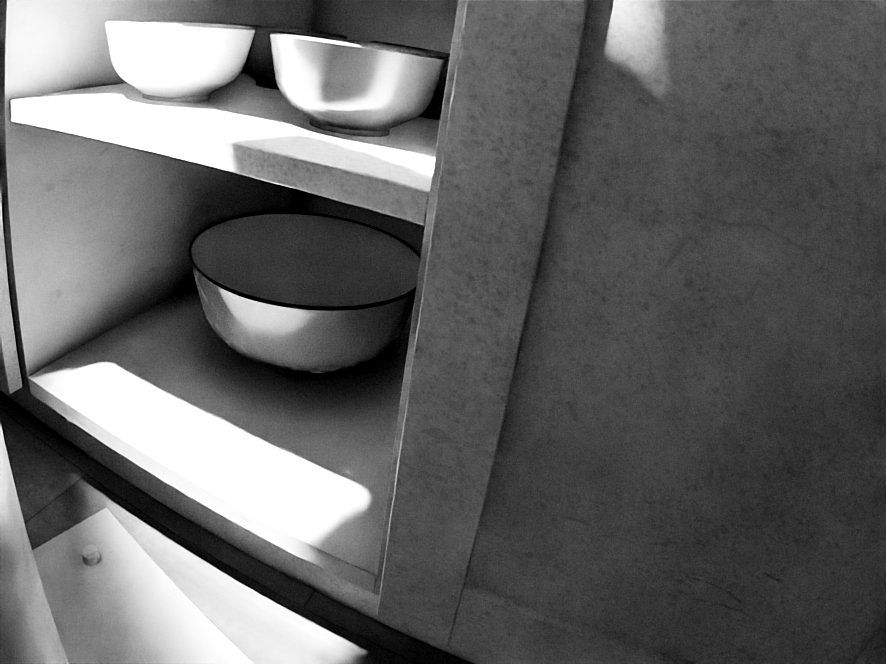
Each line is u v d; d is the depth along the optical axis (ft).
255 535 1.779
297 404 1.914
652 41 0.779
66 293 1.803
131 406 1.711
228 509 1.486
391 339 2.012
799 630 0.979
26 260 1.595
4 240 1.533
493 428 1.047
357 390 2.055
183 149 1.193
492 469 1.091
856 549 0.888
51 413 2.045
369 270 2.475
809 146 0.740
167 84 1.434
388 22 2.747
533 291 0.967
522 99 0.852
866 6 0.640
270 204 2.980
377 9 2.743
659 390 0.942
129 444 1.568
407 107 1.349
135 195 2.025
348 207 3.145
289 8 2.619
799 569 0.942
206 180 2.421
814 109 0.720
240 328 1.785
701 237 0.843
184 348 2.064
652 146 0.828
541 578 1.146
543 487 1.077
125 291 2.103
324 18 2.847
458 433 1.075
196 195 2.383
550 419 1.028
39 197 1.587
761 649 1.022
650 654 1.099
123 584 1.545
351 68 1.232
